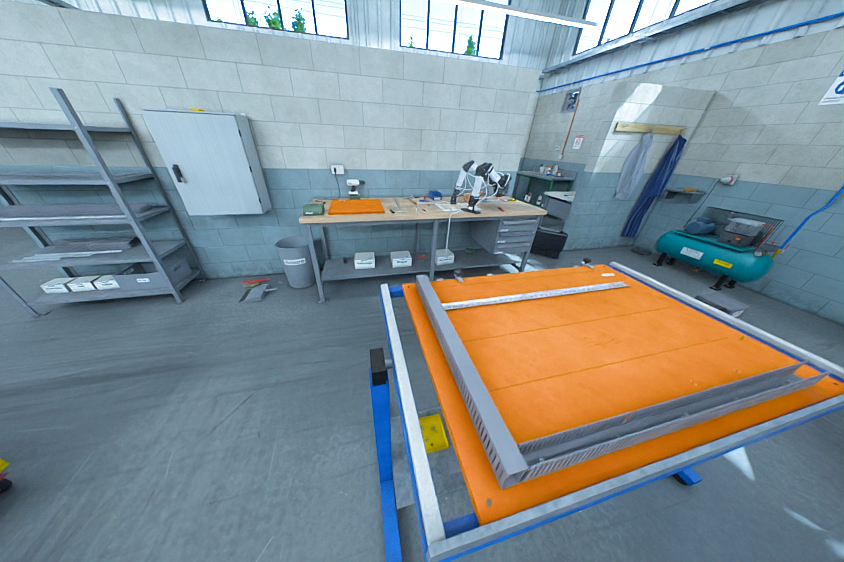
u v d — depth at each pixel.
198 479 1.110
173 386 1.512
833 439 1.370
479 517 0.394
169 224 2.294
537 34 5.154
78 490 1.062
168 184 2.140
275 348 1.813
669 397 0.594
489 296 0.962
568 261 3.395
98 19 1.608
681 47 3.259
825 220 2.354
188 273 2.431
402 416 0.568
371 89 2.149
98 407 1.382
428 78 2.210
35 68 1.646
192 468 1.146
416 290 0.982
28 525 0.963
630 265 3.350
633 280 1.124
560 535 0.992
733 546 0.982
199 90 1.891
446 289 0.997
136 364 1.645
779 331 2.200
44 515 0.990
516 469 0.400
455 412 0.542
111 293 2.111
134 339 1.842
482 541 0.378
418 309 0.871
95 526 0.968
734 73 2.831
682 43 3.246
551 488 0.427
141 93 1.824
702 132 3.132
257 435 1.282
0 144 1.781
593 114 4.523
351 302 2.359
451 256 2.746
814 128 2.370
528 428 0.517
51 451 1.186
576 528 1.012
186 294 2.378
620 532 1.006
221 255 2.550
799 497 1.131
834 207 2.304
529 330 0.792
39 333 1.861
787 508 1.094
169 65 1.787
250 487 1.092
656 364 0.685
